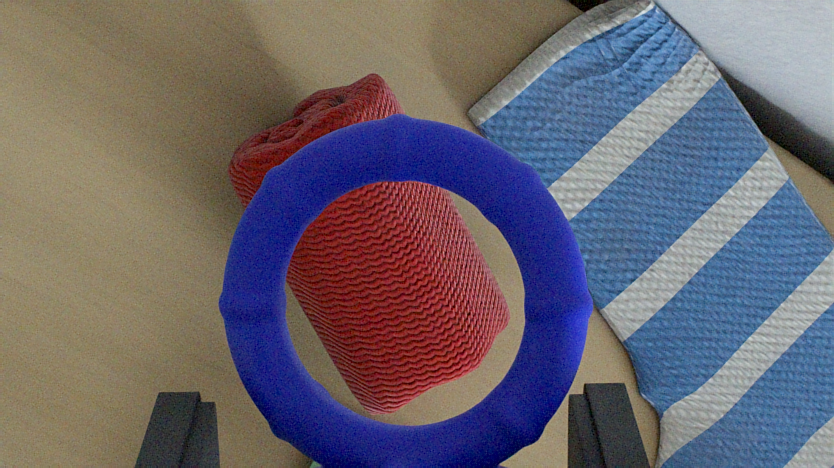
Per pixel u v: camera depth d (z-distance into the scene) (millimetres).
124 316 509
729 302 588
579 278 201
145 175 510
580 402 215
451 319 491
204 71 516
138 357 511
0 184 493
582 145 563
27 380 498
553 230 200
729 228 587
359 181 204
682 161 578
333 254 482
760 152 592
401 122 203
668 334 579
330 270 484
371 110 486
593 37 562
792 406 600
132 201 509
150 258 511
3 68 492
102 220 505
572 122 561
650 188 574
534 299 201
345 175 204
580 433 207
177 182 514
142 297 511
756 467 594
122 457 510
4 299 495
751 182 590
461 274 498
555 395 202
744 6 535
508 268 559
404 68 542
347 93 496
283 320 210
